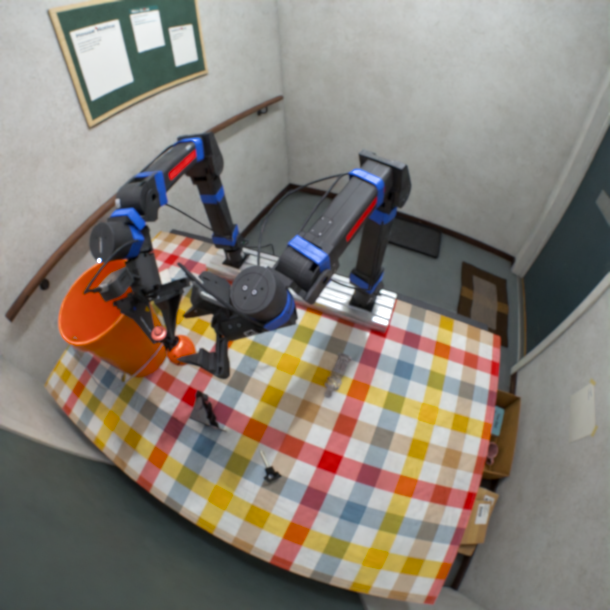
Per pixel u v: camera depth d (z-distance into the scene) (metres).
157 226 1.285
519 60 0.812
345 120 1.727
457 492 0.533
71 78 0.501
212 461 0.607
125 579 0.226
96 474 0.532
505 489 0.922
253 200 2.021
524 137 1.171
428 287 1.780
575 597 0.250
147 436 0.634
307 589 0.504
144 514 0.513
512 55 0.813
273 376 0.736
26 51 0.310
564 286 1.160
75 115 0.608
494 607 0.464
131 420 0.657
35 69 0.371
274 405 0.691
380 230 0.529
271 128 1.809
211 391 0.713
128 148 0.916
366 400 0.691
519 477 0.869
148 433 0.639
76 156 0.706
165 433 0.643
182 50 0.824
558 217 1.295
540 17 0.548
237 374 0.740
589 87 0.659
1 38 0.229
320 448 0.627
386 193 0.454
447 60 1.056
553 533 0.478
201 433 0.648
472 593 0.619
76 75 0.505
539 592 0.359
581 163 0.948
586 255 0.960
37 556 0.146
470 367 0.723
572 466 0.577
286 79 1.602
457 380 0.705
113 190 0.949
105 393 0.698
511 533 0.685
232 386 0.721
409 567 0.435
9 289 0.623
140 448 0.614
